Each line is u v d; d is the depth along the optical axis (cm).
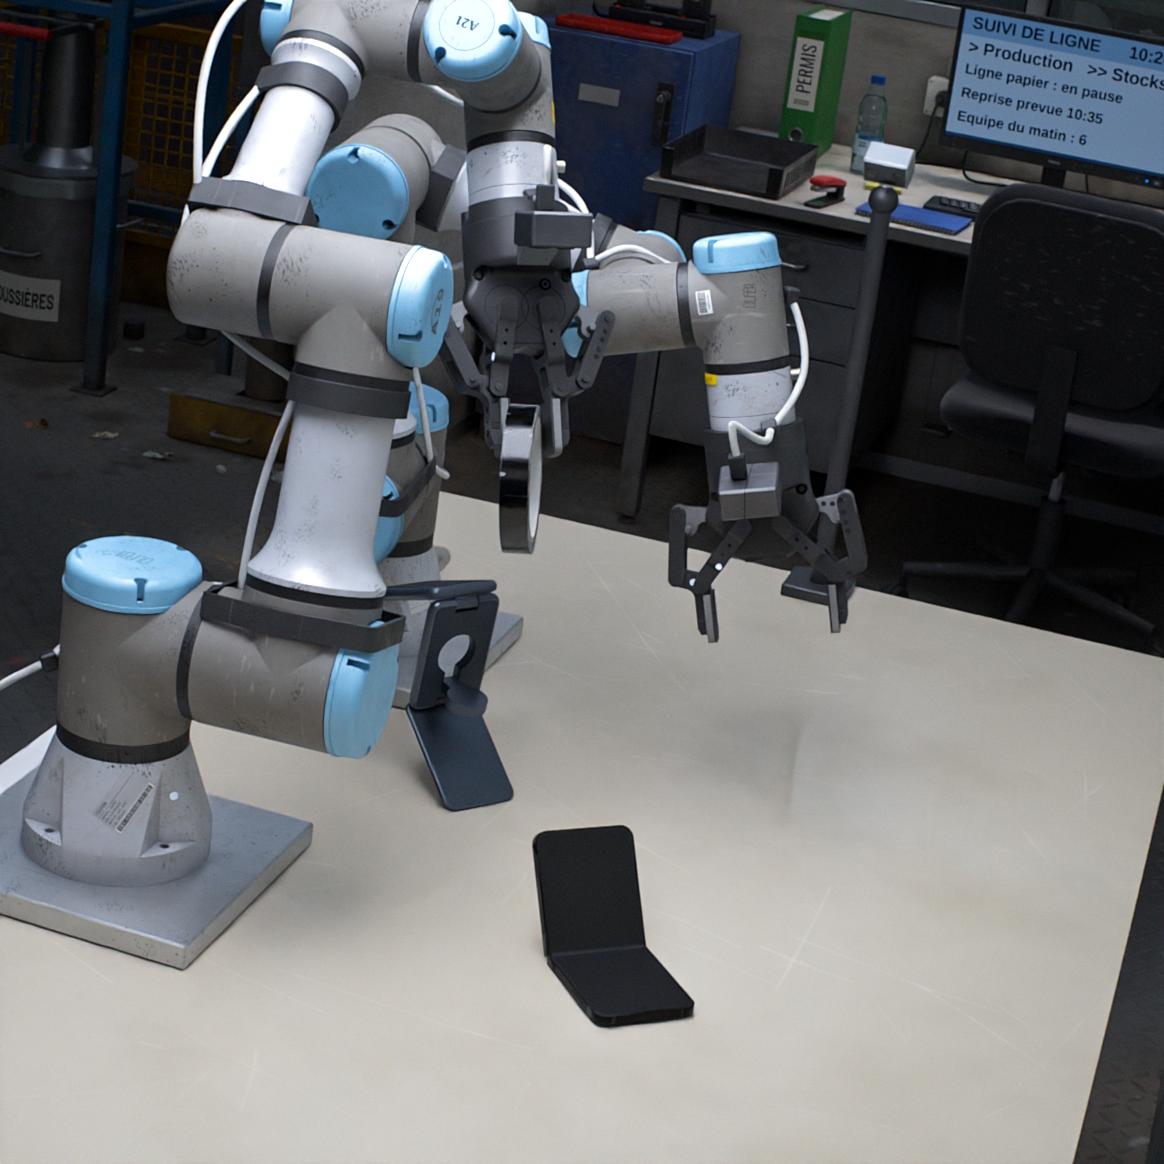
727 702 206.9
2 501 484.4
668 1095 148.7
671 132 525.4
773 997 161.6
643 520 523.7
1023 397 480.7
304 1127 140.4
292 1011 152.1
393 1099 144.4
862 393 500.2
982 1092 153.4
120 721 157.8
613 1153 142.1
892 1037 158.6
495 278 169.1
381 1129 141.3
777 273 178.3
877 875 180.3
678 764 194.0
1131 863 187.5
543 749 193.4
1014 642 229.0
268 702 154.3
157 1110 139.8
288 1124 140.4
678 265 179.5
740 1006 159.9
